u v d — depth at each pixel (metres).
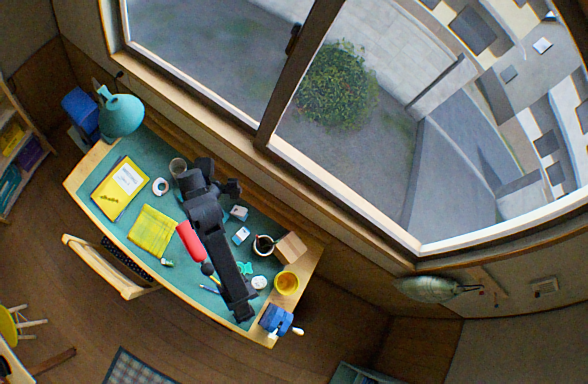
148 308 1.230
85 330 0.935
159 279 0.768
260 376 1.289
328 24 0.377
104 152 0.852
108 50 0.721
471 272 0.655
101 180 0.796
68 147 1.353
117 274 0.754
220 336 1.336
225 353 1.291
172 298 1.327
